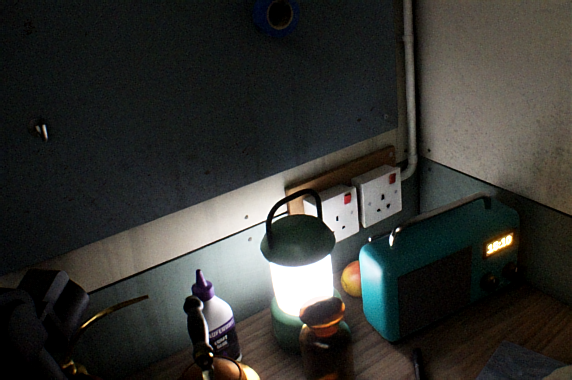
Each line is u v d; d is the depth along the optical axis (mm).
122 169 693
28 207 621
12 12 569
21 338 392
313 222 794
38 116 611
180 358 799
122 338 753
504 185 929
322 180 920
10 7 566
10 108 588
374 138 994
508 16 838
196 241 804
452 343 812
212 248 824
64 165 642
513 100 871
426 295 798
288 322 785
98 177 673
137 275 752
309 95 862
